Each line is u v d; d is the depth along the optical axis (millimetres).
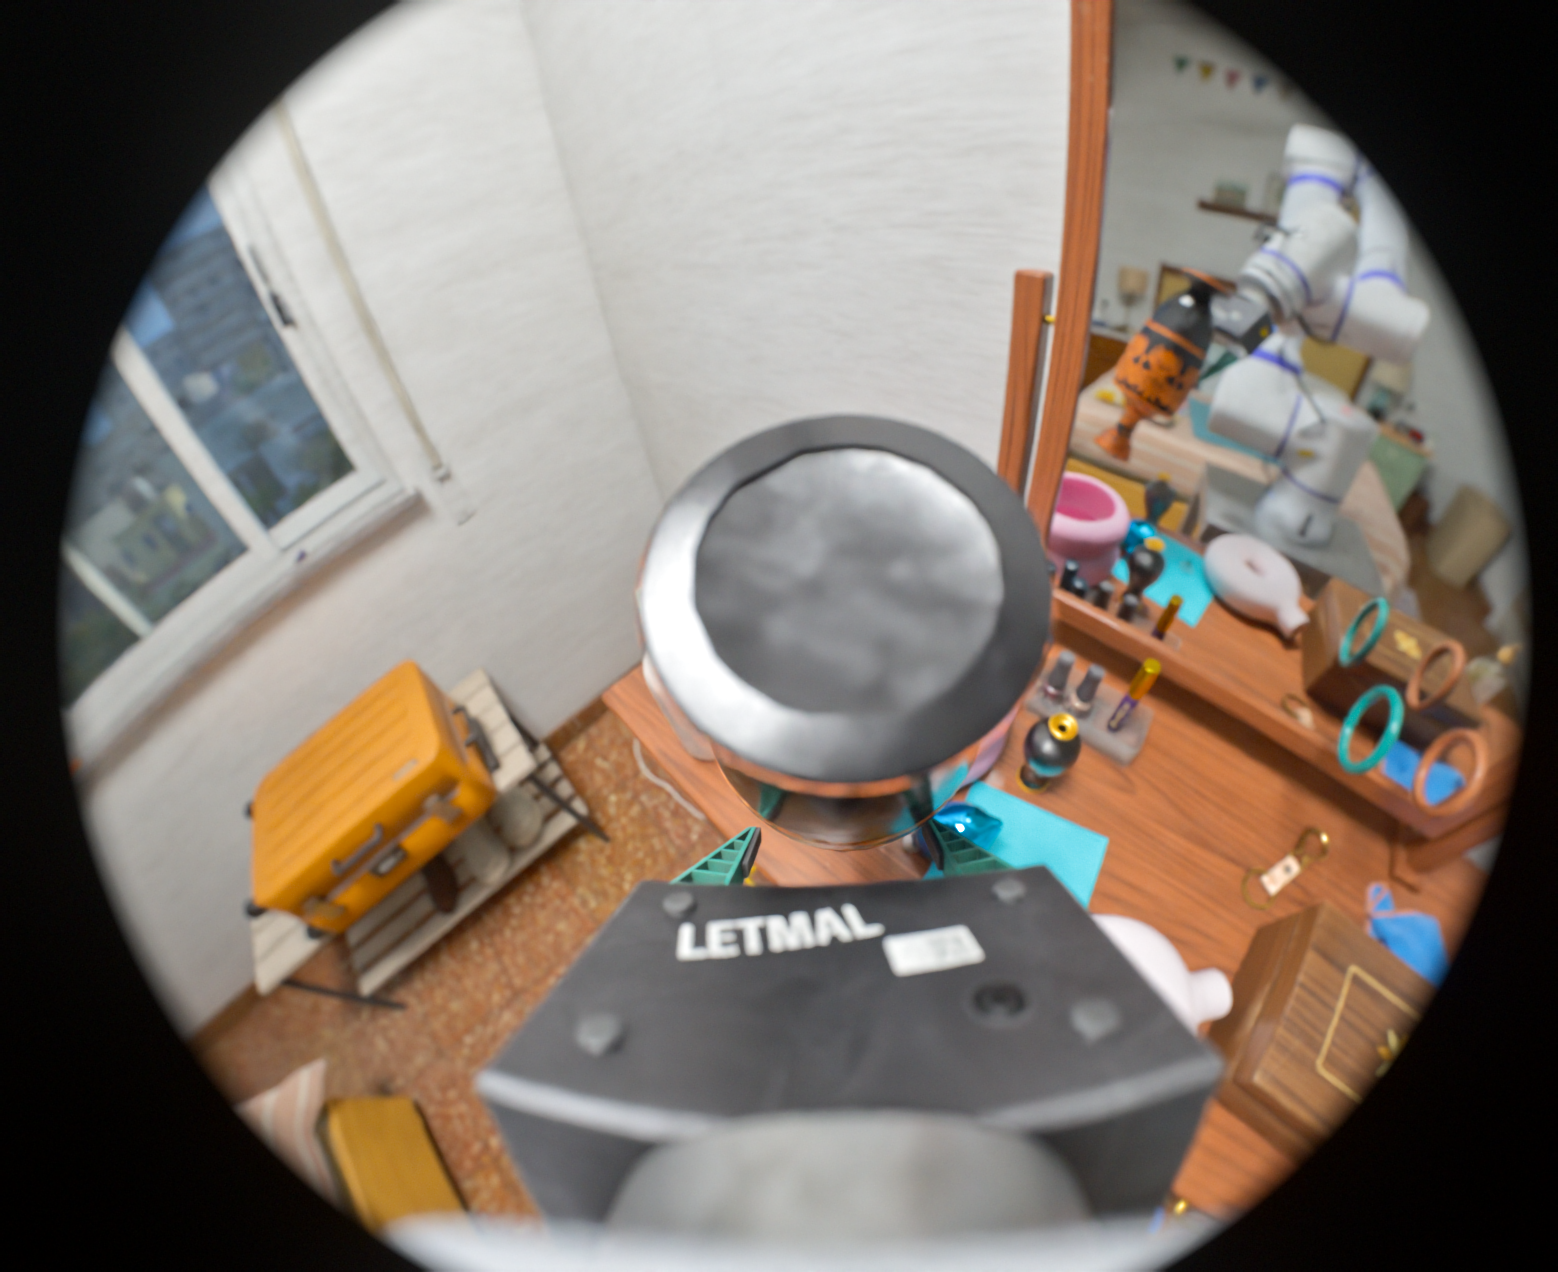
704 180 534
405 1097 669
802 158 427
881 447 91
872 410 627
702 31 355
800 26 301
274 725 751
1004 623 74
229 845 704
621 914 83
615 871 1175
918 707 71
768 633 81
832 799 110
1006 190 324
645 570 85
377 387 688
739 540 89
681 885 96
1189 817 369
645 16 368
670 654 78
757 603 84
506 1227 526
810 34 304
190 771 602
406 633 952
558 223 769
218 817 672
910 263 445
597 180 666
